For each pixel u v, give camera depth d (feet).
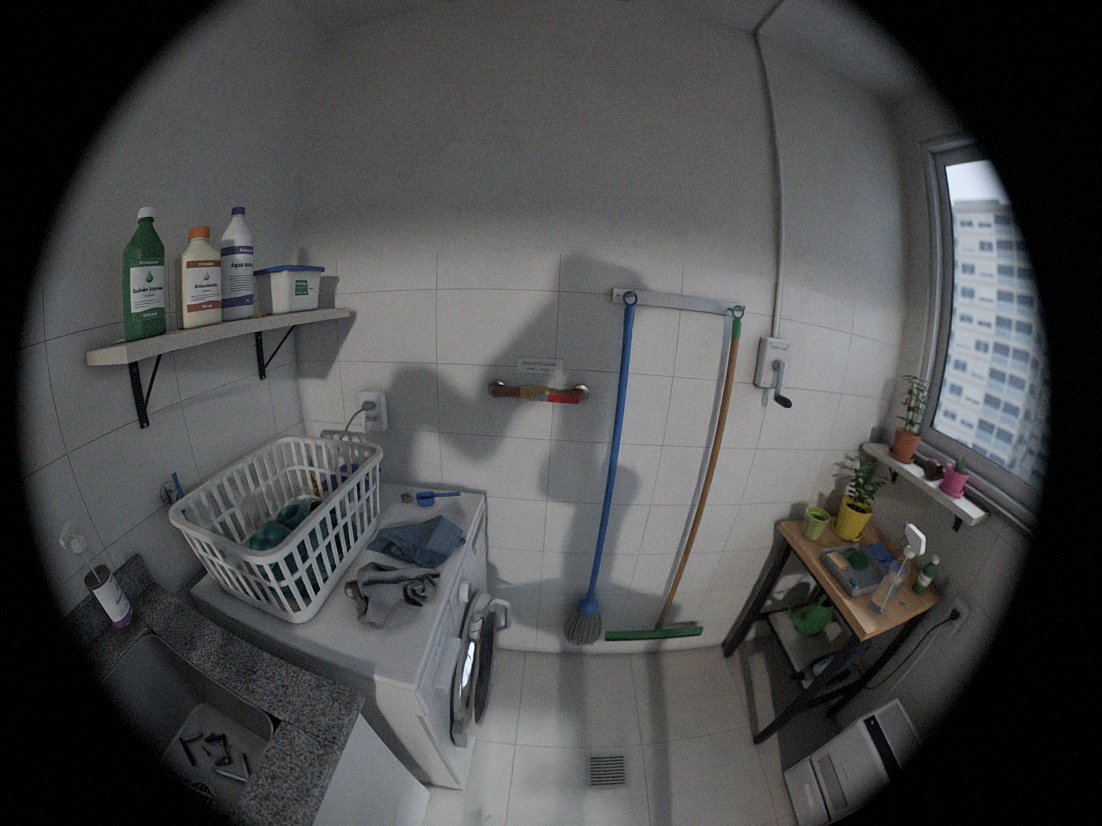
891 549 2.359
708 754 2.395
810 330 2.703
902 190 2.015
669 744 2.648
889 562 2.182
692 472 3.216
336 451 2.510
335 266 2.854
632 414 3.087
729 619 3.850
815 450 3.054
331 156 2.514
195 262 1.299
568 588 3.751
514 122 2.388
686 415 3.053
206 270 1.394
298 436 2.539
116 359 0.828
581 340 2.929
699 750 2.479
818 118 1.986
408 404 3.208
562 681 3.701
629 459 3.217
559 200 2.591
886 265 2.359
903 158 1.828
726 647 3.820
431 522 2.518
